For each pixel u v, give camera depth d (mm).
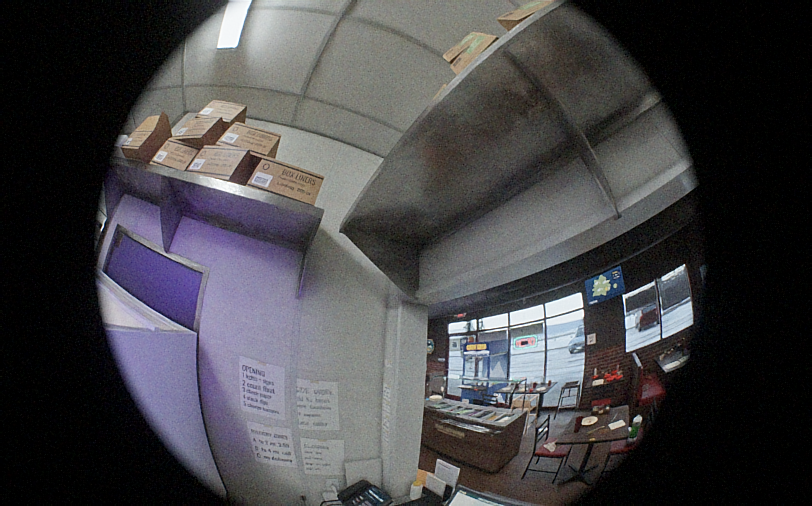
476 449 1406
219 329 554
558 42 102
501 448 1183
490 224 587
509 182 505
